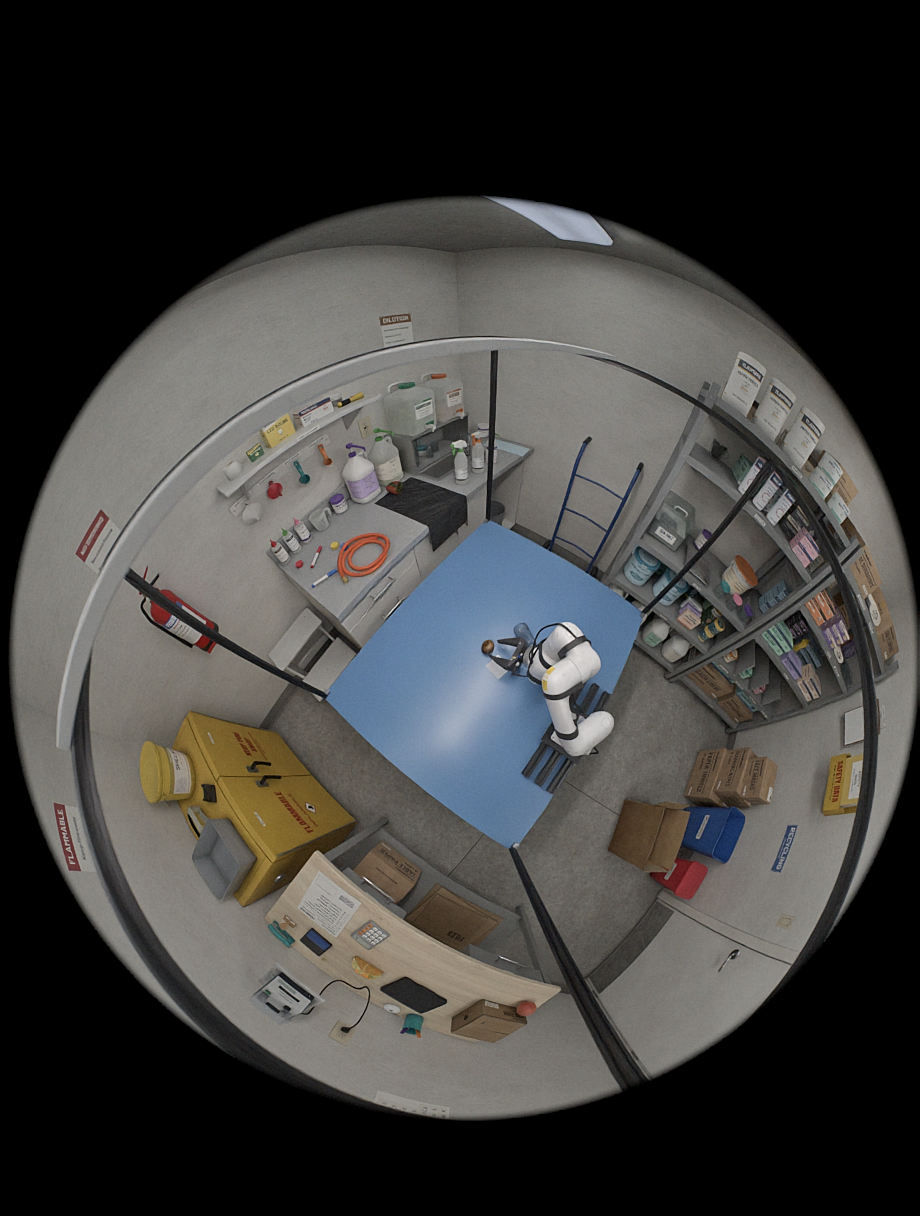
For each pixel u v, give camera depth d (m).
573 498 1.616
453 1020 0.357
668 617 1.346
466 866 1.371
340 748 1.659
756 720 1.247
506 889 1.298
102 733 0.354
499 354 0.893
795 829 0.389
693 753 1.524
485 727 0.978
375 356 0.099
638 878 1.222
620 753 1.586
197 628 0.390
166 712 0.796
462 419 1.268
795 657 0.720
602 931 1.076
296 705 1.769
